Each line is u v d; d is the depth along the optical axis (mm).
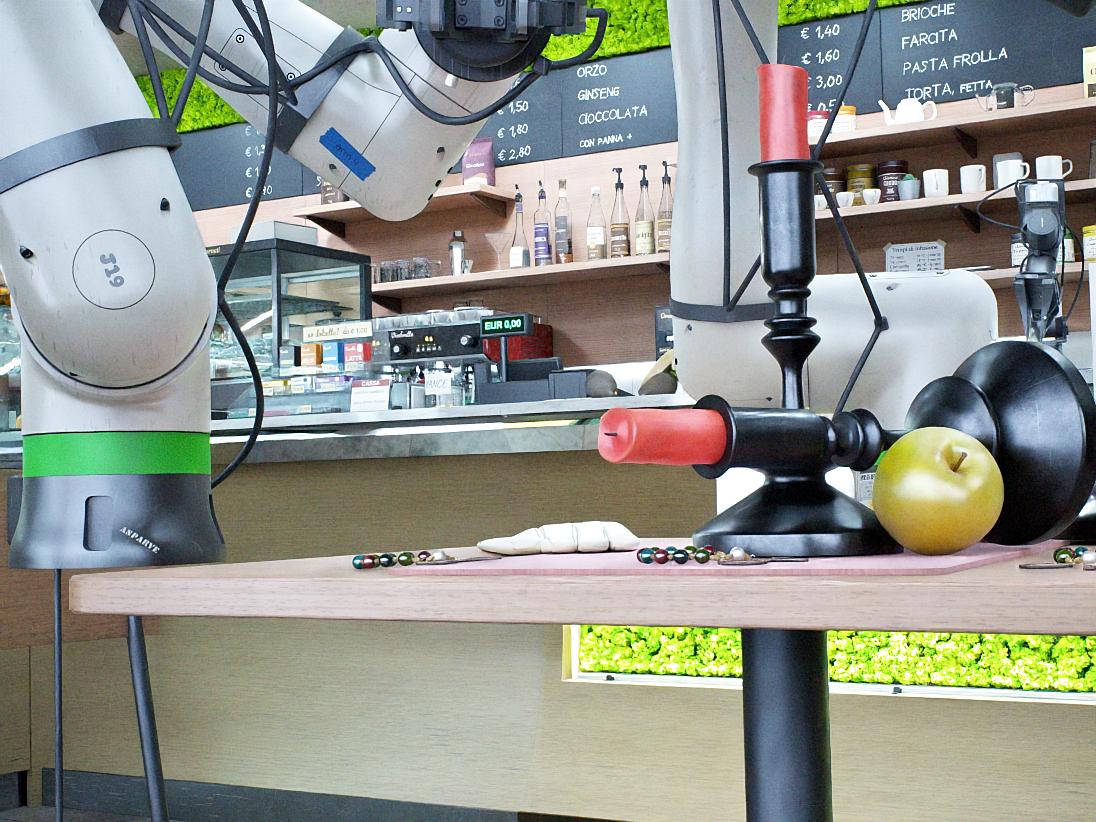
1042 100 5558
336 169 1259
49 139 985
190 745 4200
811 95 5983
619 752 3591
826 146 5725
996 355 1043
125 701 4374
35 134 987
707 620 809
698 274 1563
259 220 7321
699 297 1568
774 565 878
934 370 1532
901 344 1538
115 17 1220
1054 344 3663
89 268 990
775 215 1028
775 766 1130
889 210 5542
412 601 896
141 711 1668
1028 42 5584
